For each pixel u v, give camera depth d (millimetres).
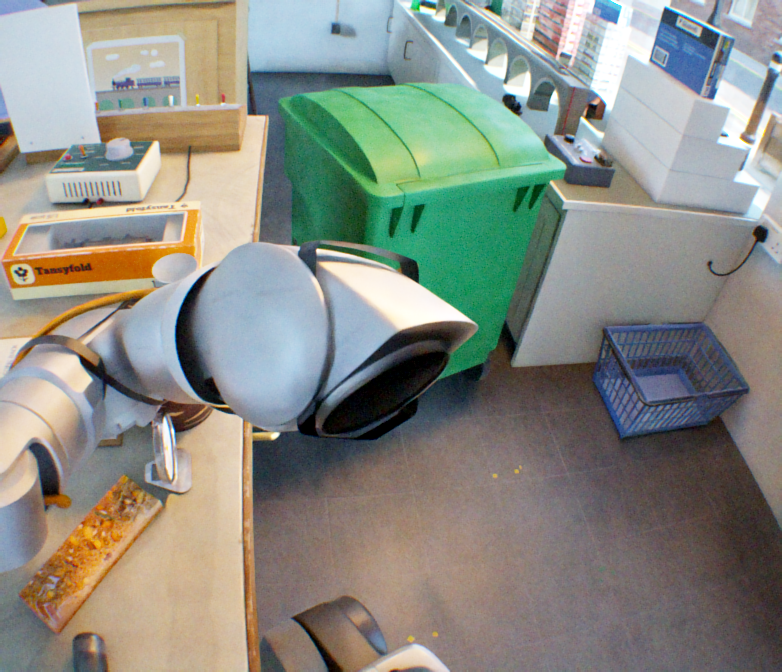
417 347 192
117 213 597
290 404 188
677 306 1715
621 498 1434
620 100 1558
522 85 2050
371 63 3751
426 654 414
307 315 184
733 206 1490
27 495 184
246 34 2270
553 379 1752
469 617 1149
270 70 3650
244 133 922
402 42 3219
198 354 225
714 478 1508
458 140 1087
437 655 1073
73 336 277
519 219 1232
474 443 1529
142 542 380
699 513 1409
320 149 1088
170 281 484
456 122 1132
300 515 1297
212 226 700
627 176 1545
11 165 782
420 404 1611
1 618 302
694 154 1340
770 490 1441
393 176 992
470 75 2071
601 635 1128
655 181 1431
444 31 2660
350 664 435
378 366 185
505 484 1437
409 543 1279
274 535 1246
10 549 177
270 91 3353
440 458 1478
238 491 430
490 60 2211
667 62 1370
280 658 447
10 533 176
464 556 1267
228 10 1746
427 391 1651
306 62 3660
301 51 3608
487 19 2222
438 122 1116
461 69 2126
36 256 523
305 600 1135
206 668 318
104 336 290
